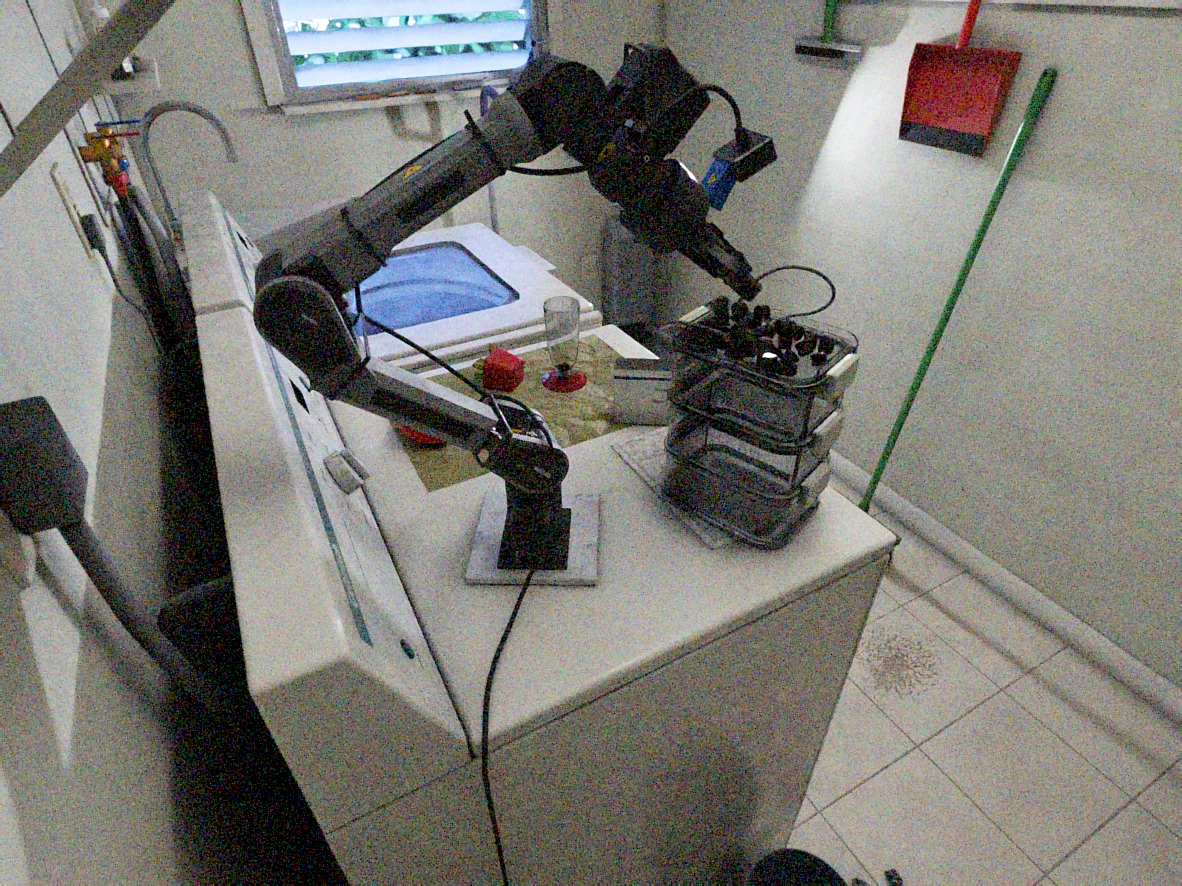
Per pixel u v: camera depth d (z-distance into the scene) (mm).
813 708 965
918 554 2034
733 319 789
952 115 1611
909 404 1821
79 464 471
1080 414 1573
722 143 2384
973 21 1492
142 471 832
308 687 466
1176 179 1290
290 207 2139
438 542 809
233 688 695
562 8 2284
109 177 1128
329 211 2199
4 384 501
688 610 718
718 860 1118
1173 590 1506
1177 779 1467
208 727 750
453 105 2276
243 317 927
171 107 1637
